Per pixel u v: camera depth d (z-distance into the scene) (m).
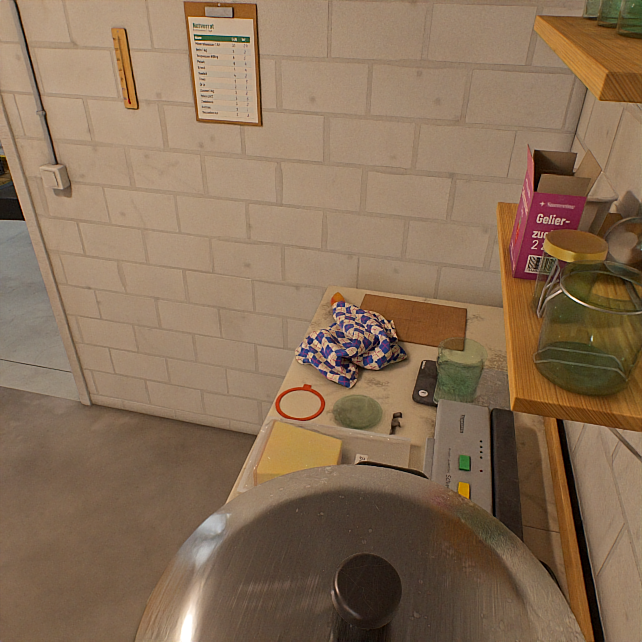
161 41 1.555
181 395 2.339
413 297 1.603
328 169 1.640
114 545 1.905
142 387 2.372
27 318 3.107
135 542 1.916
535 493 1.009
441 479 0.956
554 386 0.556
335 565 0.333
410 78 1.451
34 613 1.703
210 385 2.264
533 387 0.554
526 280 0.744
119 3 1.526
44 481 2.135
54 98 1.731
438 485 0.414
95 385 2.443
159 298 2.077
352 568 0.295
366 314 1.398
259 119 1.602
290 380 1.274
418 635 0.298
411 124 1.513
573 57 0.496
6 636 1.643
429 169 1.568
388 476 0.413
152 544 1.910
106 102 1.696
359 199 1.668
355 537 0.351
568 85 1.372
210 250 1.902
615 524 0.791
